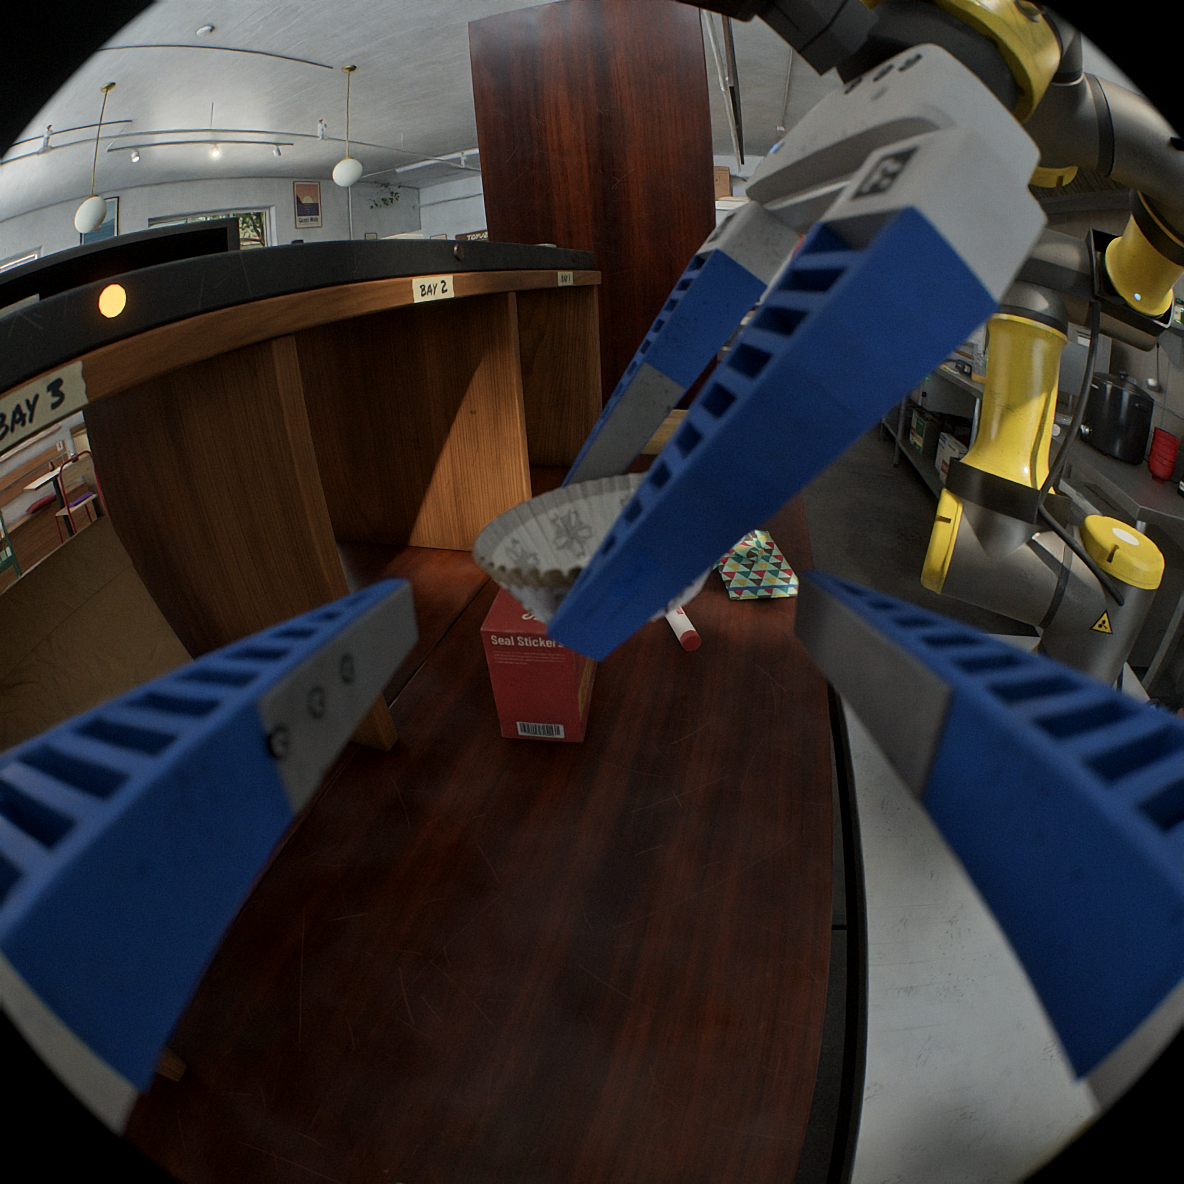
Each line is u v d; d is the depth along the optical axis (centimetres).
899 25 6.5
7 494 273.6
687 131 76.5
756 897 28.0
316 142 425.3
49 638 20.4
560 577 12.5
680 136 77.5
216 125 269.6
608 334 107.4
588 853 31.6
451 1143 15.1
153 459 30.7
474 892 29.1
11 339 8.9
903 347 6.7
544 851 31.8
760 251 14.9
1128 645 28.2
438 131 499.4
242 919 25.2
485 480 60.7
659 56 66.6
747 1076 18.4
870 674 7.4
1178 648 111.1
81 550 23.7
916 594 219.4
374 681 8.7
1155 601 104.7
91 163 192.2
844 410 7.6
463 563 64.1
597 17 62.2
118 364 14.5
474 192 809.3
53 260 18.8
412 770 37.5
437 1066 19.2
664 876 29.9
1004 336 29.8
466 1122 16.4
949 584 37.3
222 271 18.7
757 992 22.7
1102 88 6.4
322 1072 17.5
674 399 17.3
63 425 331.4
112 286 12.9
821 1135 57.7
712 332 16.3
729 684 44.6
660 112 74.9
